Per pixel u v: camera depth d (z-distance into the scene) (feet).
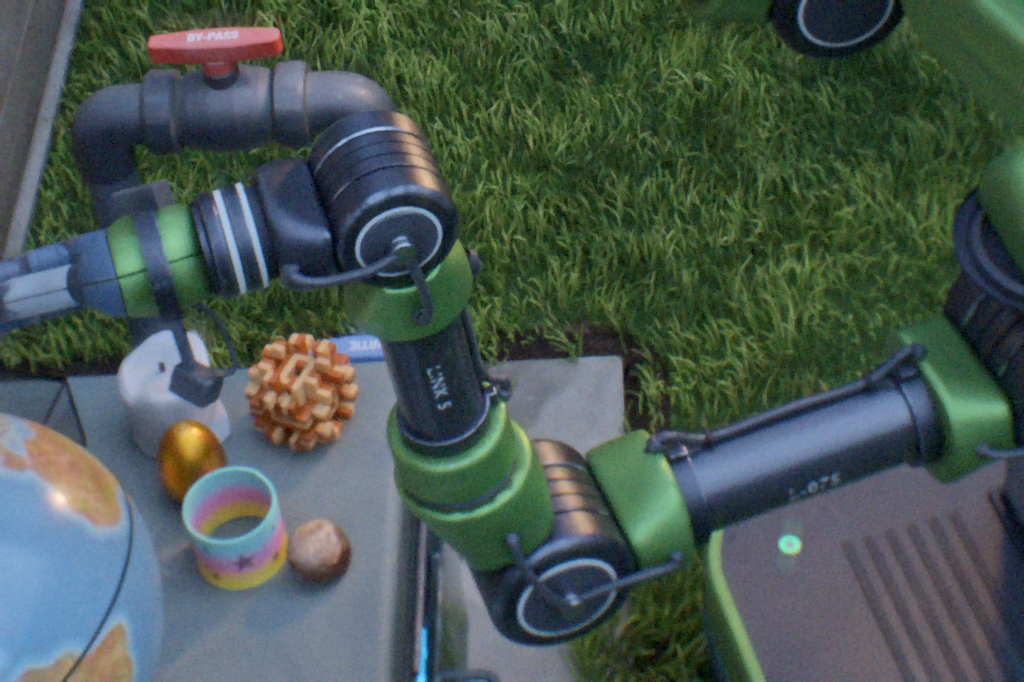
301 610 5.418
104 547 4.494
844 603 7.115
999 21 5.119
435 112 10.298
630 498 4.872
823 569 7.220
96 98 7.117
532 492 4.663
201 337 9.286
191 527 5.418
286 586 5.476
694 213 9.677
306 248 4.054
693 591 8.102
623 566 4.821
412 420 4.507
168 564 5.565
